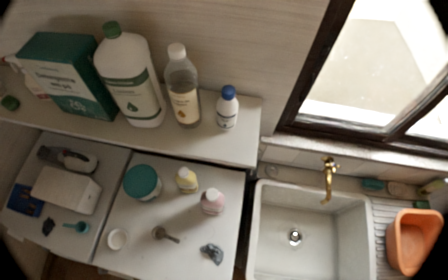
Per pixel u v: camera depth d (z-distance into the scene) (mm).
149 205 970
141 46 437
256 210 956
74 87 506
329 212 1225
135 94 484
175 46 415
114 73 428
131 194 879
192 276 821
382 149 858
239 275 1514
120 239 879
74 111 623
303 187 1014
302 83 653
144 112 545
